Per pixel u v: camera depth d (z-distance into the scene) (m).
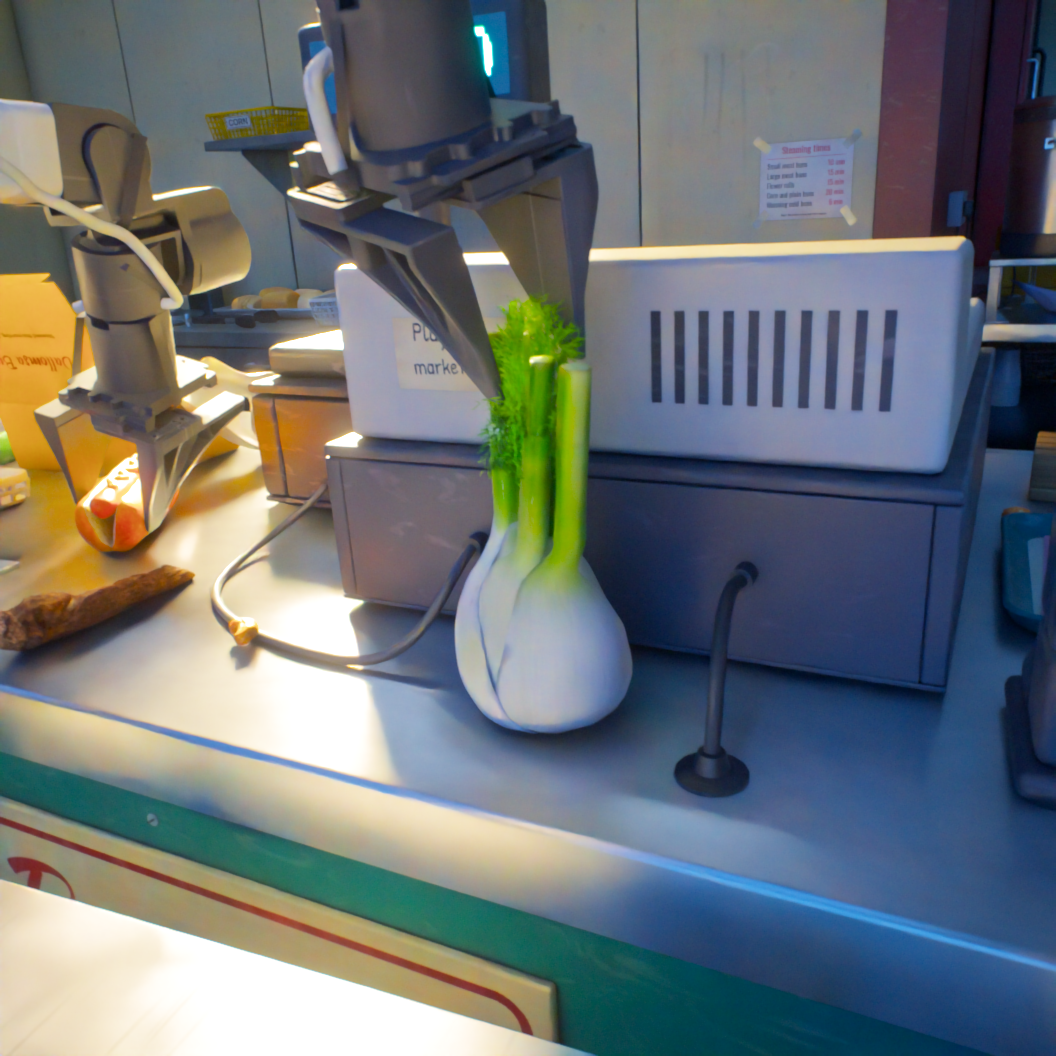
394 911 0.473
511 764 0.427
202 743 0.466
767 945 0.352
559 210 0.383
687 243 2.405
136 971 0.339
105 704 0.504
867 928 0.330
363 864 0.472
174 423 0.701
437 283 0.360
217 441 0.990
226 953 0.345
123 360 0.681
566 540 0.394
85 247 0.644
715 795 0.395
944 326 0.410
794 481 0.448
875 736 0.430
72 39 3.063
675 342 0.465
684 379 0.470
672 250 0.494
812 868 0.351
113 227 0.623
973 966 0.317
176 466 0.730
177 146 3.018
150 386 0.699
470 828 0.401
